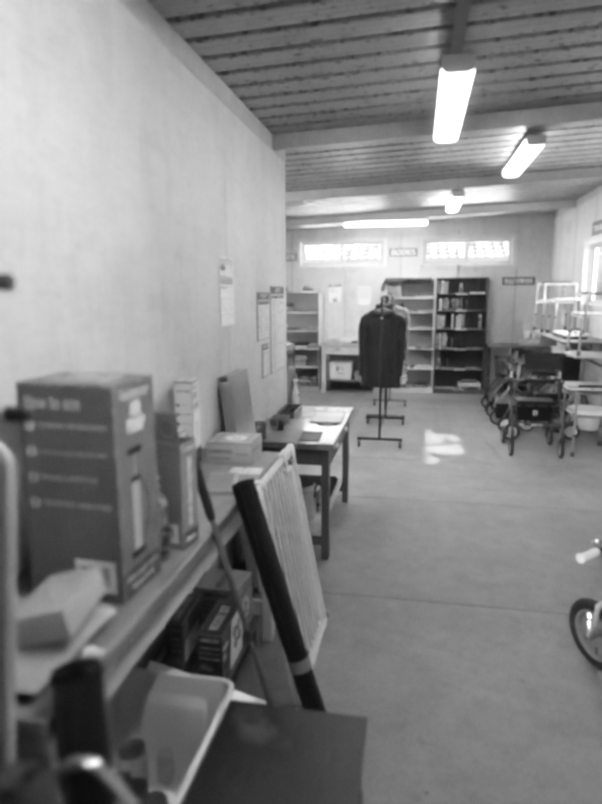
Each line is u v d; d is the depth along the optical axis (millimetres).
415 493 4993
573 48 2887
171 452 1701
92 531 1424
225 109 3171
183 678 1951
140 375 1503
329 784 1480
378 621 3058
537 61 3033
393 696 2491
